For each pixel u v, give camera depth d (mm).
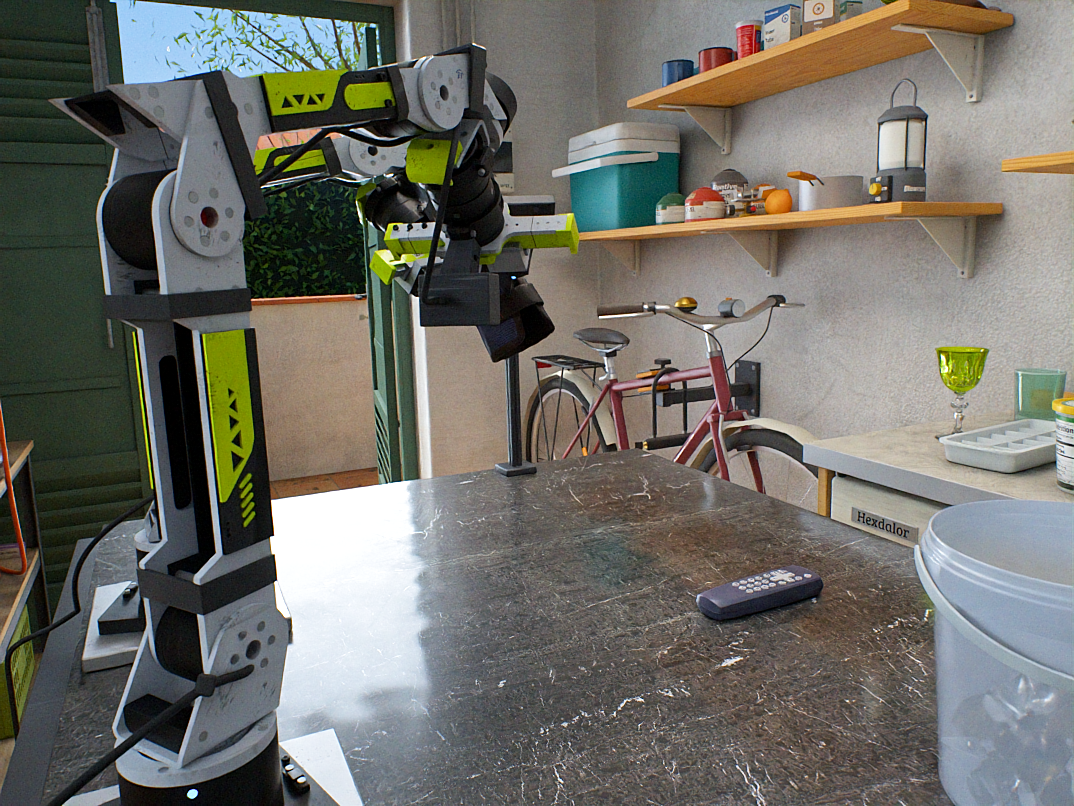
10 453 2152
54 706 720
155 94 421
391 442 3123
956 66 1603
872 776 586
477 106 659
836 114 1977
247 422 479
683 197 2257
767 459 2325
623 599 906
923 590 906
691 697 699
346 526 1192
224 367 463
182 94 435
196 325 451
